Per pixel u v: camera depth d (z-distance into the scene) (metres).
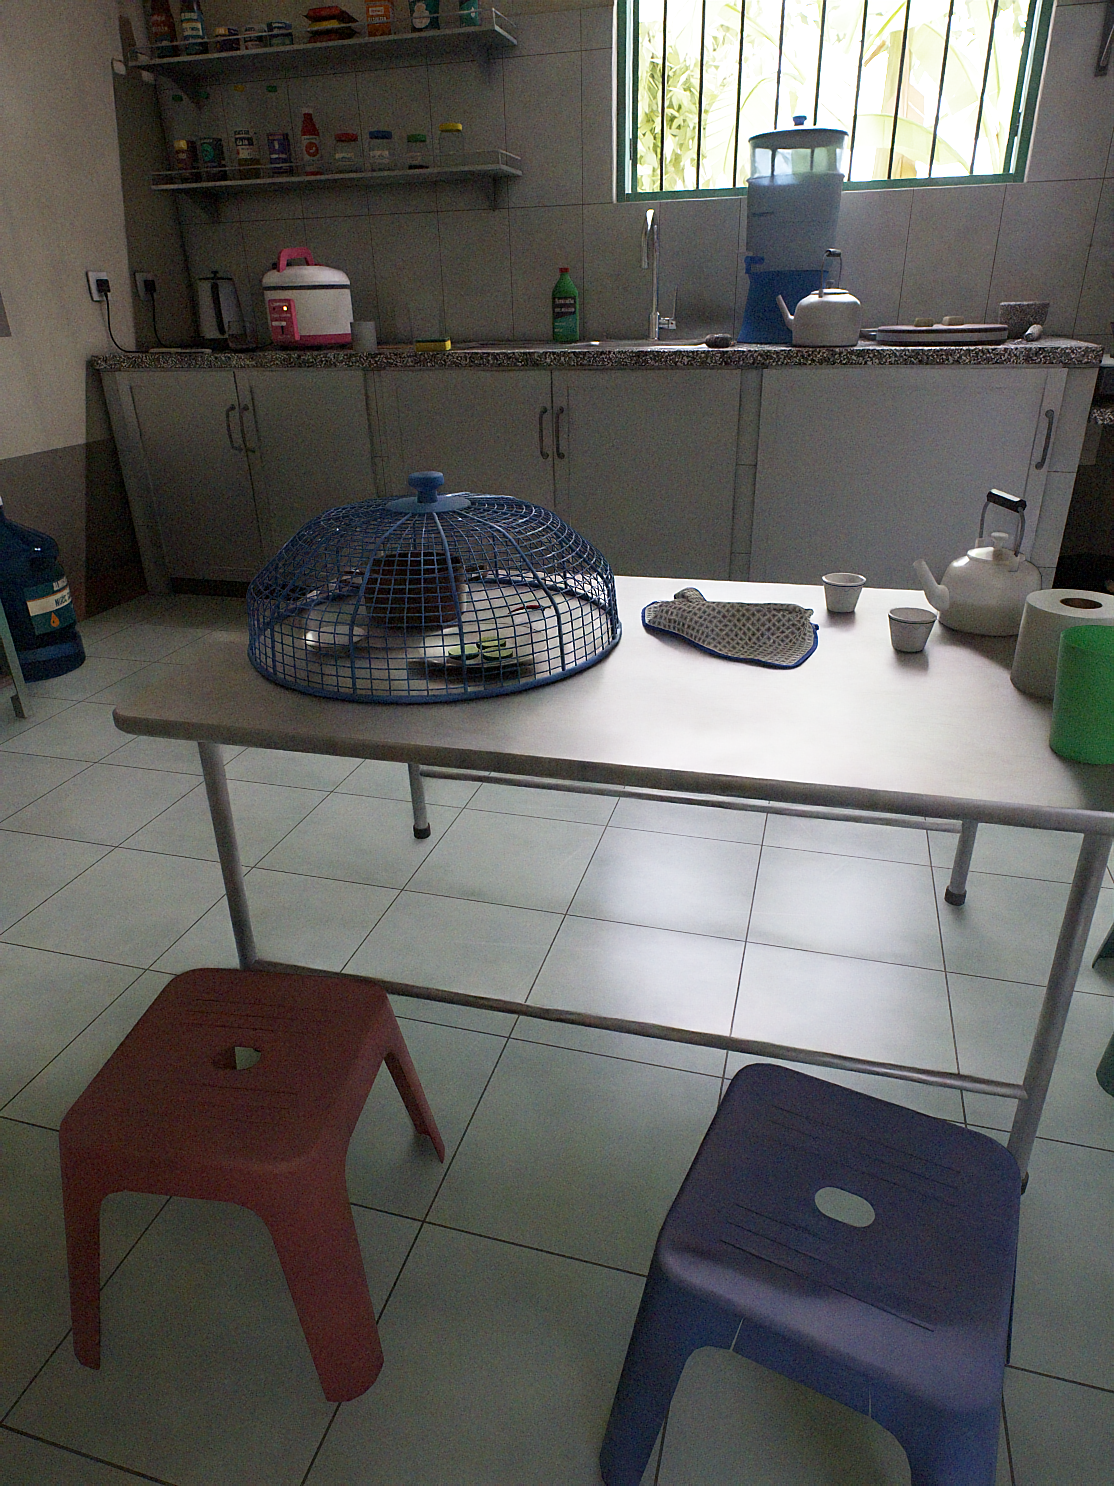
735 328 3.011
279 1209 0.813
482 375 2.697
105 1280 0.999
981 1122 1.162
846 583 1.358
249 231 3.302
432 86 2.952
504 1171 1.112
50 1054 1.303
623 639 1.254
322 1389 0.894
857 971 1.424
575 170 2.943
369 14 2.793
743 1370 0.901
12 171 2.681
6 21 2.614
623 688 1.098
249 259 3.345
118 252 3.095
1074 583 2.743
